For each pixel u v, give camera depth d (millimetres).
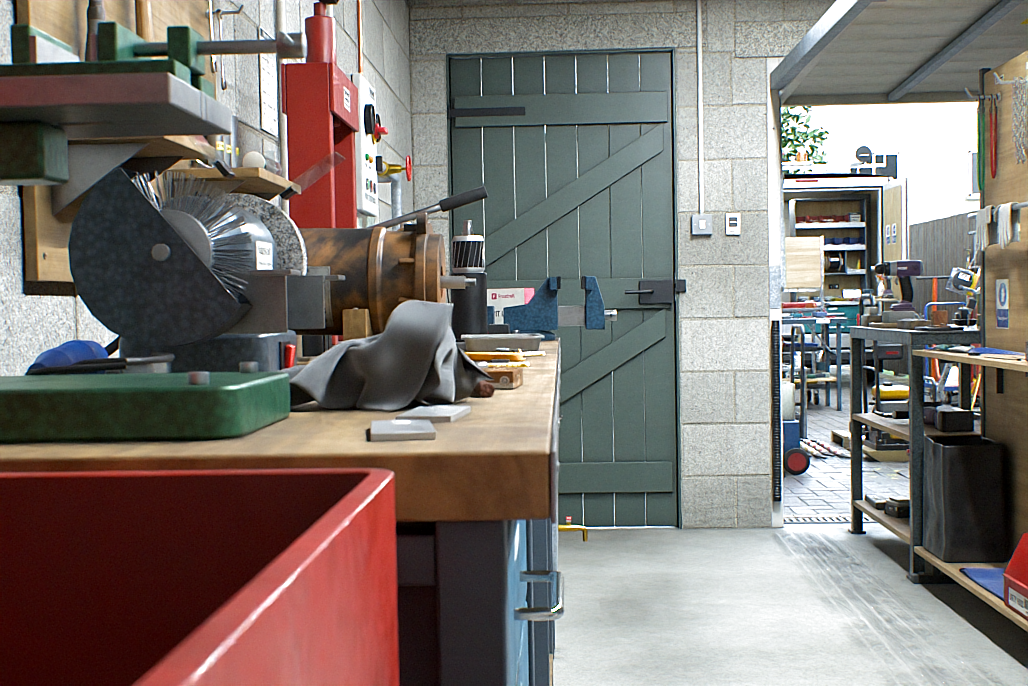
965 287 9818
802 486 6934
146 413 846
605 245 5701
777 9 5596
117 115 895
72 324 1721
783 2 5597
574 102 5660
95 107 858
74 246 1196
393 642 655
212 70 2250
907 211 13301
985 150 4452
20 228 1557
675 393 5716
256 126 2776
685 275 5663
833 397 13038
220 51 921
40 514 687
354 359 1073
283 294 1242
